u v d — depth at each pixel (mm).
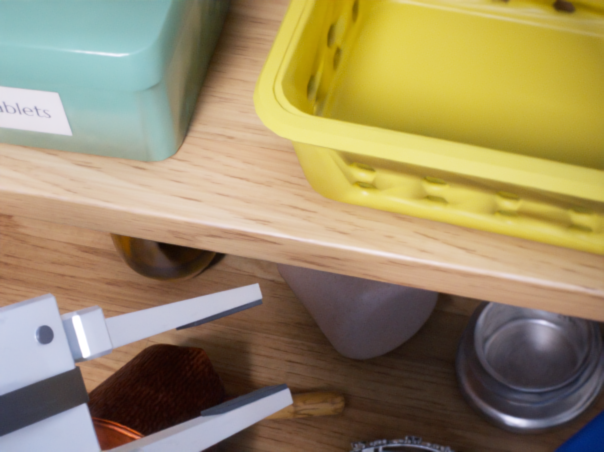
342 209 622
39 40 600
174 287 1025
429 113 637
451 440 929
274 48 597
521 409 919
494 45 654
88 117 634
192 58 650
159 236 649
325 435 945
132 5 603
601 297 583
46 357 466
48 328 466
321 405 939
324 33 626
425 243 606
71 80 611
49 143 659
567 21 649
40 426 460
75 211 653
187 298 1019
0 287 1048
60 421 465
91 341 479
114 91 614
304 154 601
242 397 532
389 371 963
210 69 677
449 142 558
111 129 637
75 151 659
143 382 888
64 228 1068
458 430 932
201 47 660
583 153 614
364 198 613
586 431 901
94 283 1037
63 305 1031
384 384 959
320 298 931
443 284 611
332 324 925
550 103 631
